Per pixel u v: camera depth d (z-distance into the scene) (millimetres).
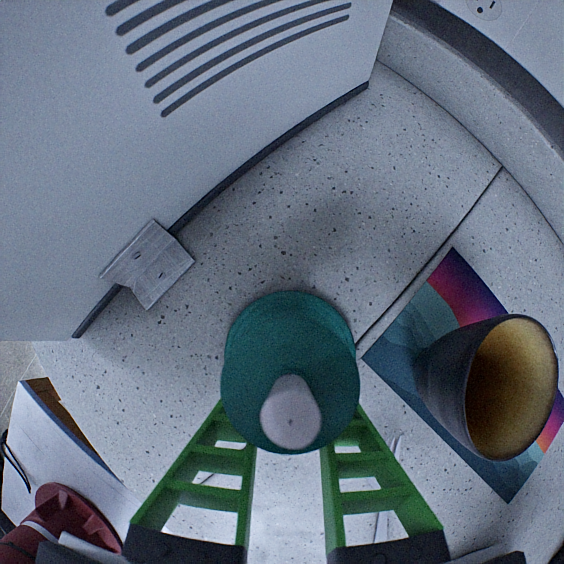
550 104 150
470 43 169
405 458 195
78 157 95
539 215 232
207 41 95
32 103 57
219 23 89
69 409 196
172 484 72
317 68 168
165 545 53
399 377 205
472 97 207
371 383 205
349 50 169
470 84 196
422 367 171
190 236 222
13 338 125
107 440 193
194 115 132
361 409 110
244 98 149
